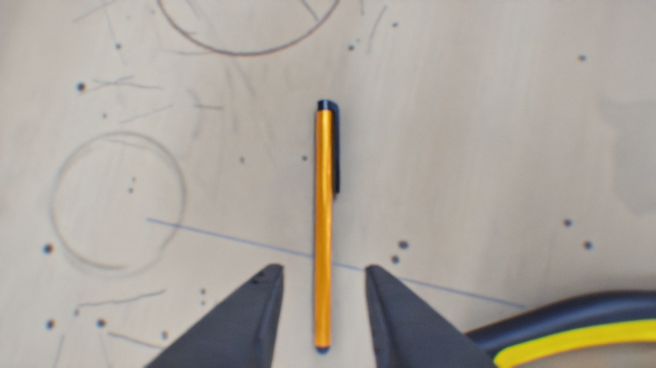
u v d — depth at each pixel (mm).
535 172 193
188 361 84
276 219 196
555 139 195
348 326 189
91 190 202
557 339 166
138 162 203
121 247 198
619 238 188
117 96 208
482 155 196
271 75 205
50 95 210
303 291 191
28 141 207
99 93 208
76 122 207
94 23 213
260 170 200
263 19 209
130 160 203
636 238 188
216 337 94
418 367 83
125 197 201
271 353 113
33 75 211
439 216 193
